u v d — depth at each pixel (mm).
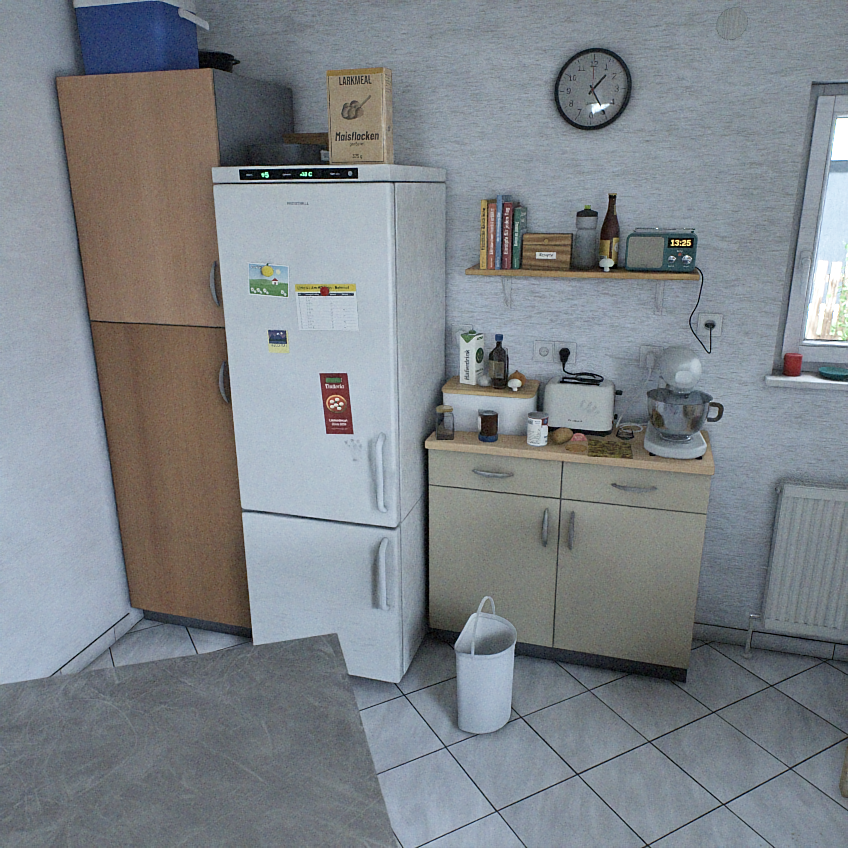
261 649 843
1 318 2426
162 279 2647
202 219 2534
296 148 2385
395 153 2861
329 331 2416
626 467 2571
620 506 2619
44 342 2608
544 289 2850
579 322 2848
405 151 2848
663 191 2631
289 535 2698
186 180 2508
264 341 2495
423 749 2493
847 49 2358
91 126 2551
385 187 2225
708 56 2472
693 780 2354
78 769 671
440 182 2844
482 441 2720
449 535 2849
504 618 2886
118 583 3094
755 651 3001
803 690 2768
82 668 2916
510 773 2388
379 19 2735
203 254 2571
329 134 2303
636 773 2384
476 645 2729
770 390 2722
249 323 2491
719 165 2556
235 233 2410
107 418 2900
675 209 2636
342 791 644
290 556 2724
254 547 2760
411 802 2279
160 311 2689
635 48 2526
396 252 2341
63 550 2777
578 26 2556
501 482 2722
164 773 666
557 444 2686
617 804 2266
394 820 2215
